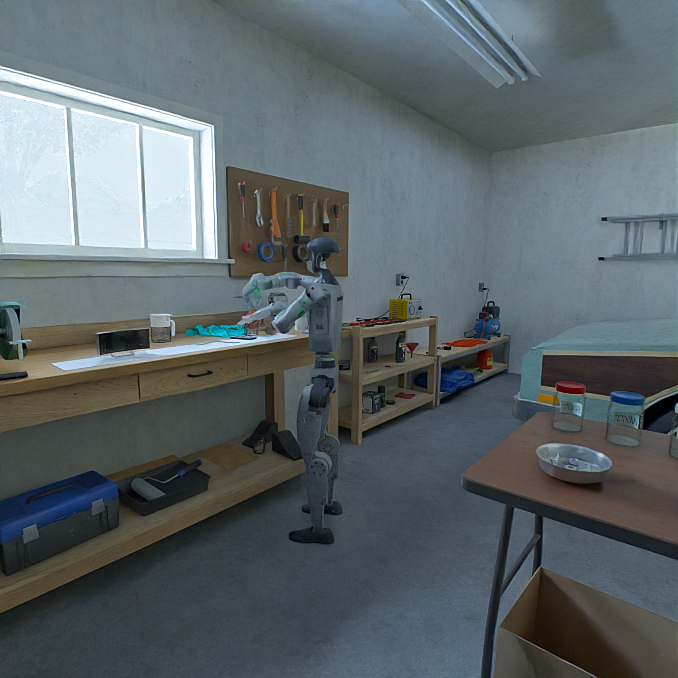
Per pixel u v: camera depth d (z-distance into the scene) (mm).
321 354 1900
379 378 3138
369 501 2267
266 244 2618
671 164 4025
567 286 4744
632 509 795
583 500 831
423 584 1650
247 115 2493
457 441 3087
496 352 5346
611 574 1689
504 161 5027
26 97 1788
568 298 4751
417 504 2237
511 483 903
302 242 2807
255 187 2590
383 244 3641
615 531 748
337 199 3115
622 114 3793
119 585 1627
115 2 1894
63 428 1922
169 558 1793
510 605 1537
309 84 2831
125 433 2141
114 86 1919
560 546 1876
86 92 1851
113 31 1903
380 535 1968
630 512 785
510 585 1639
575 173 4566
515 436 1167
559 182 4677
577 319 4715
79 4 1788
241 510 2173
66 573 1461
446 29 2144
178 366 1698
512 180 4994
